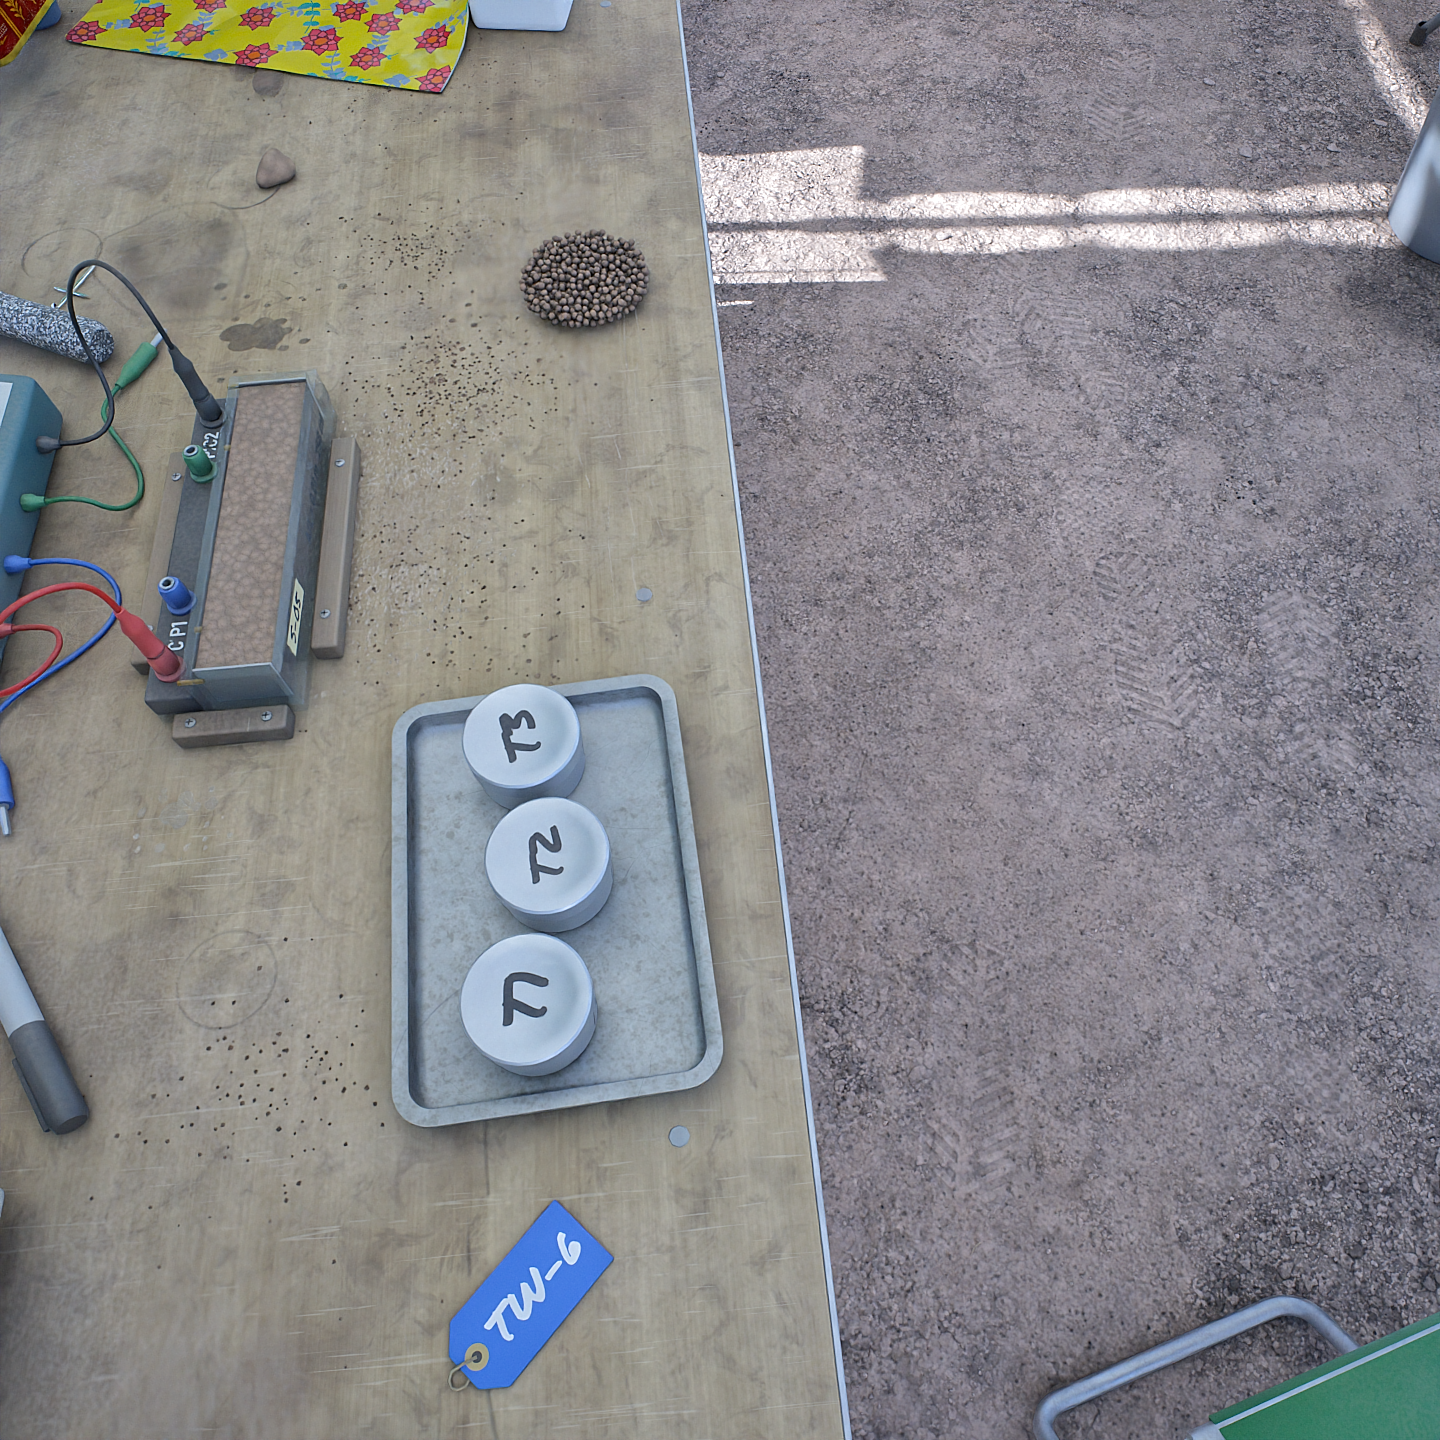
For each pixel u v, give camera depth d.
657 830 0.564
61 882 0.562
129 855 0.568
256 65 0.879
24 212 0.809
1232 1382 1.127
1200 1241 1.188
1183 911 1.358
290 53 0.886
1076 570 1.599
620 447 0.686
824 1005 1.318
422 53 0.882
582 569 0.644
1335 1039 1.281
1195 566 1.596
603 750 0.586
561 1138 0.497
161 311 0.756
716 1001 0.508
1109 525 1.635
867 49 2.199
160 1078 0.515
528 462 0.683
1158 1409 1.118
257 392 0.666
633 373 0.715
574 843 0.524
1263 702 1.489
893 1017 1.309
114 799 0.583
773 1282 0.467
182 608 0.606
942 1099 1.264
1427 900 1.355
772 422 1.749
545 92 0.857
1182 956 1.332
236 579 0.602
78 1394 0.456
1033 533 1.632
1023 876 1.385
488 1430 0.446
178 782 0.587
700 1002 0.518
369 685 0.611
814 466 1.705
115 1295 0.473
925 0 2.271
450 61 0.872
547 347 0.728
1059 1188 1.216
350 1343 0.462
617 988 0.527
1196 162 2.009
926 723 1.491
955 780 1.450
